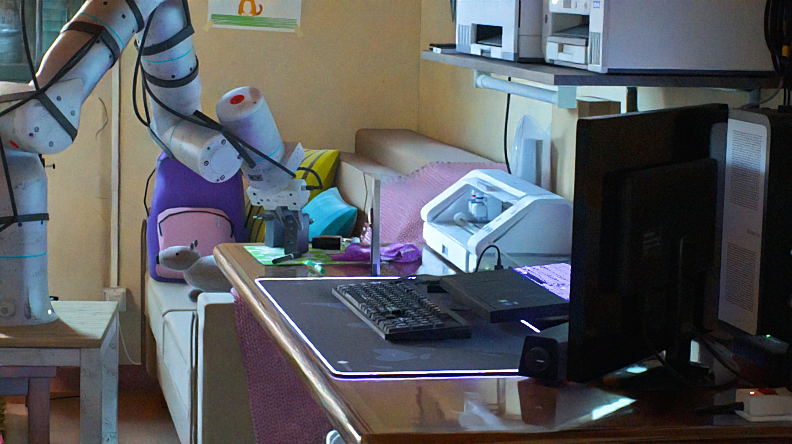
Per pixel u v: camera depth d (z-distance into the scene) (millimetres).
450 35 5628
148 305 5497
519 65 3391
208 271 5014
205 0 5886
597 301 2514
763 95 3294
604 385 2644
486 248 3391
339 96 6012
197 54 5903
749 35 3126
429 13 5907
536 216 3546
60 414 5642
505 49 3507
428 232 3990
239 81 5941
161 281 5374
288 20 5944
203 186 5328
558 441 2371
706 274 2871
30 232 3295
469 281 3284
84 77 3276
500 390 2608
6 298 3292
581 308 2480
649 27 3089
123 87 5870
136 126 5894
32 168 3304
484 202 3955
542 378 2668
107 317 3390
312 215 4973
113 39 3309
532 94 3612
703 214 2769
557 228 3556
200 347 4099
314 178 5295
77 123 3263
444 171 4539
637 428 2406
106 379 3542
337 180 5369
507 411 2480
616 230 2550
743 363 2842
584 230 2467
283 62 5961
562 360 2666
